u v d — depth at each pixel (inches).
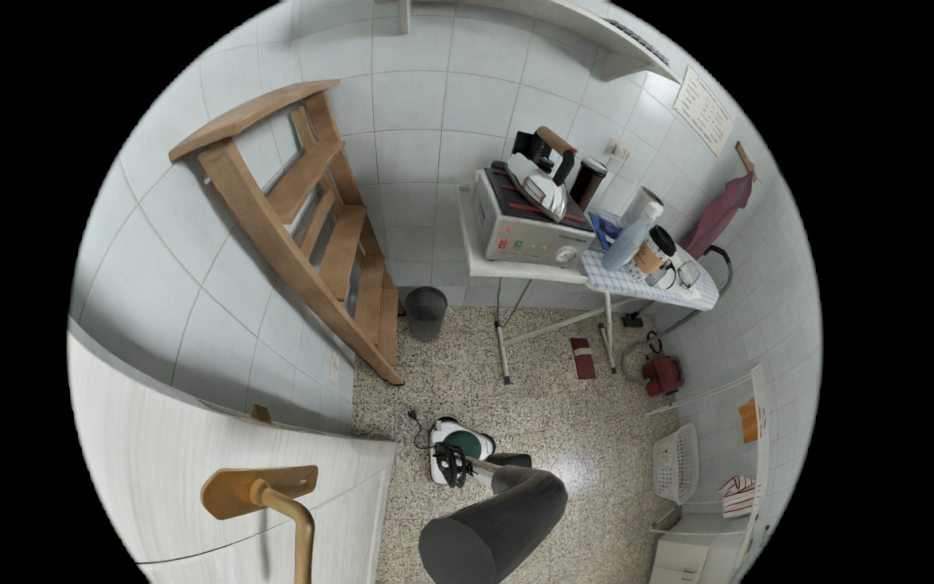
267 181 13.87
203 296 9.47
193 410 3.00
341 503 14.68
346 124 17.31
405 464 41.35
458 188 22.07
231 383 12.51
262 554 4.33
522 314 57.16
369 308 31.07
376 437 42.92
